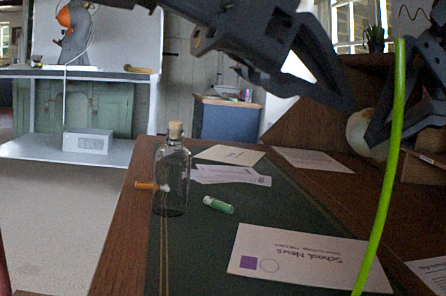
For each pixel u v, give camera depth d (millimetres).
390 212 391
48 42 3723
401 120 144
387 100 167
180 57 4032
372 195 468
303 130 828
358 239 320
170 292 256
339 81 182
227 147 778
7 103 8150
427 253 261
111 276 280
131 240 344
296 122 827
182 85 4101
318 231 350
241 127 2411
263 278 265
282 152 764
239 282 265
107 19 3546
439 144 494
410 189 495
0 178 3086
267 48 139
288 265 280
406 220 357
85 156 2962
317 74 212
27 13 4038
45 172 3316
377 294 216
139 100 4231
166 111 4203
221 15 169
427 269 229
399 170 555
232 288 257
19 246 1930
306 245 315
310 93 181
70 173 3316
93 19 3575
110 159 2896
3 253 748
